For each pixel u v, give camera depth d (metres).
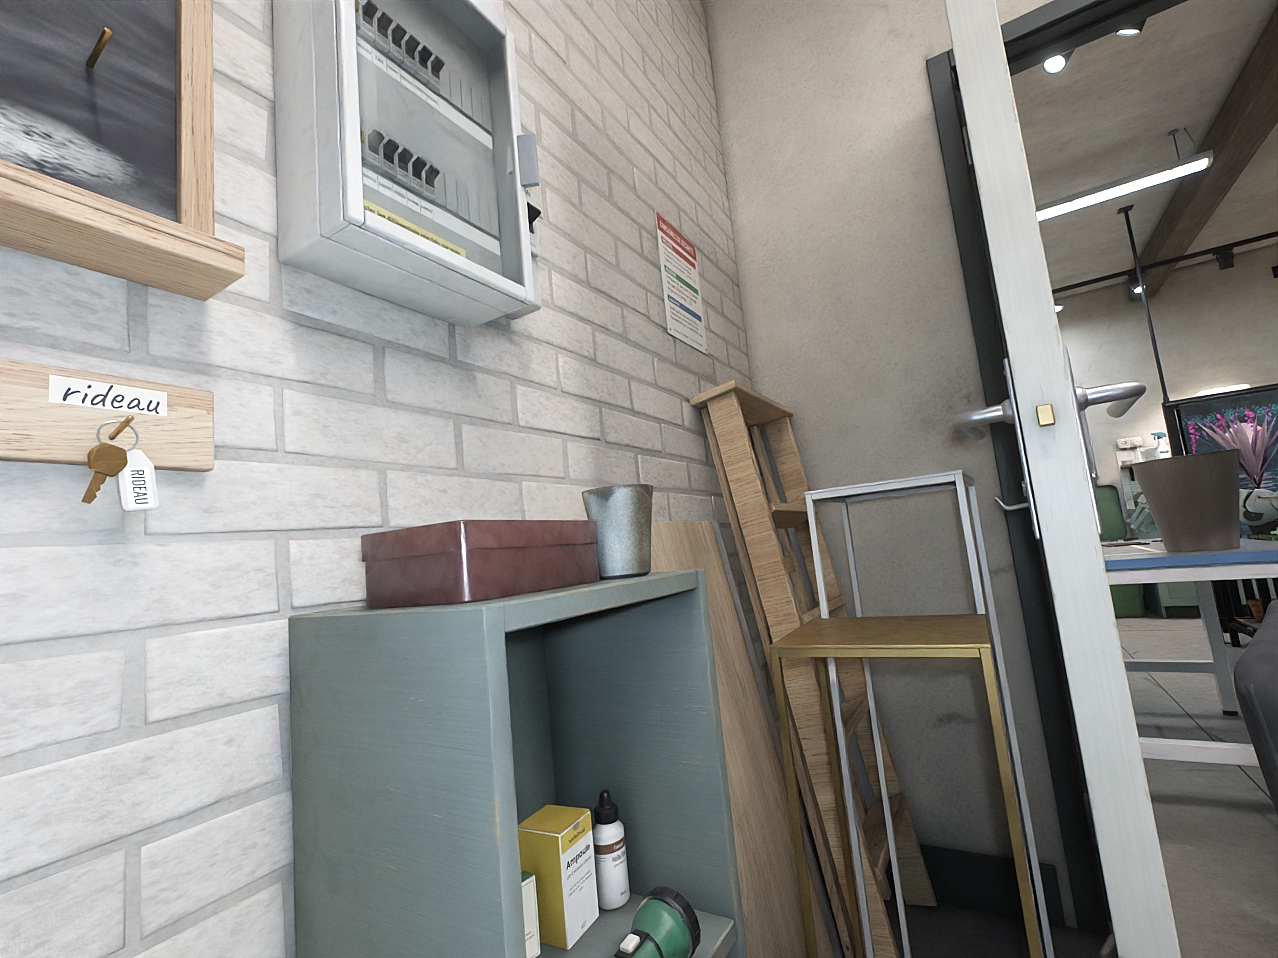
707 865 0.661
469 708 0.401
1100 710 0.538
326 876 0.477
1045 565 1.421
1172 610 4.733
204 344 0.524
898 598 1.544
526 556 0.517
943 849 1.449
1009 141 0.600
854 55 1.681
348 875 0.462
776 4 1.817
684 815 0.679
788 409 1.665
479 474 0.788
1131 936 0.518
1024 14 1.451
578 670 0.771
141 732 0.450
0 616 0.394
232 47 0.585
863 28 1.671
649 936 0.550
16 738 0.393
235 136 0.576
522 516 0.847
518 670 0.754
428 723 0.422
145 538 0.470
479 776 0.393
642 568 0.646
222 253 0.476
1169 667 2.608
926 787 1.486
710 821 0.662
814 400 1.689
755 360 1.791
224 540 0.517
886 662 1.551
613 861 0.683
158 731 0.459
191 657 0.482
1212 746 1.675
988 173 0.609
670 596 0.704
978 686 1.438
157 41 0.516
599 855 0.684
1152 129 3.280
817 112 1.729
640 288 1.265
